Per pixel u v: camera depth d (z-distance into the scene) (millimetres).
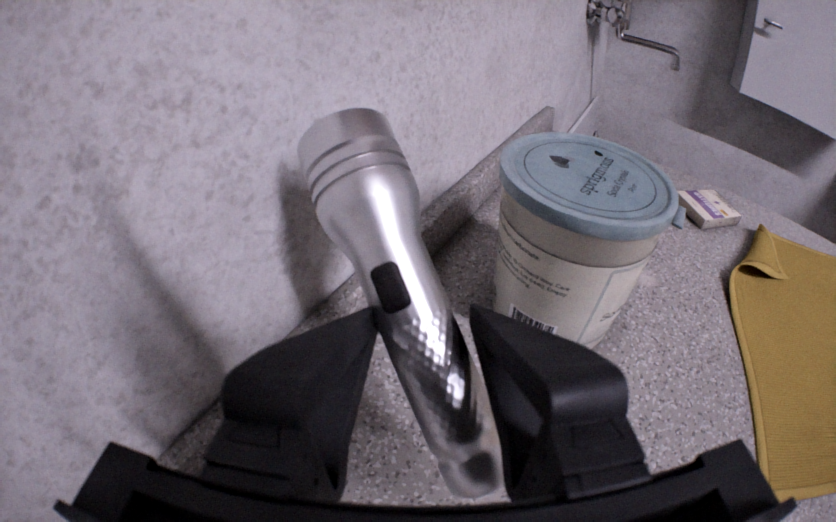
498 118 385
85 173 90
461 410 118
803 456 131
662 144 1015
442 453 118
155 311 135
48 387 89
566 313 203
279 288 203
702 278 283
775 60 521
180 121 118
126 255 116
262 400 67
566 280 185
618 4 591
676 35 774
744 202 384
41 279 83
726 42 679
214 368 176
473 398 121
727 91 765
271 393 68
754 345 216
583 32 615
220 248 158
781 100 566
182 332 151
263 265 186
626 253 165
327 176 131
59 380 95
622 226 150
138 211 115
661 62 858
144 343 133
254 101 144
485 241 339
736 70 672
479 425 118
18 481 69
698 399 195
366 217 128
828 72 417
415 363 123
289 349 88
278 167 171
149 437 143
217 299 166
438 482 179
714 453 52
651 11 776
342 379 113
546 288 197
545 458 67
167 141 116
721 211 341
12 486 65
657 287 280
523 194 174
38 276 82
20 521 64
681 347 231
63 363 96
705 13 670
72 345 99
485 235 345
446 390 119
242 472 56
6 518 56
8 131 58
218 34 114
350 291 244
